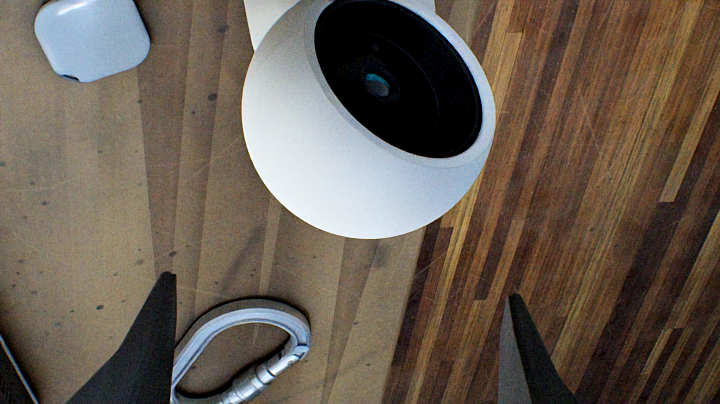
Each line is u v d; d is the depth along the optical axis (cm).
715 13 172.3
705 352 237.5
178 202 46.4
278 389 56.3
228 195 46.7
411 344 215.1
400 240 50.4
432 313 209.8
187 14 40.2
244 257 49.3
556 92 177.8
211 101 43.1
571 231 201.4
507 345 24.2
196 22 40.5
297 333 52.3
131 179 45.1
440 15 42.4
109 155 44.0
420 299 206.4
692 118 187.5
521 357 22.8
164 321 23.1
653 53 175.8
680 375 241.7
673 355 235.6
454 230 195.4
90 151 43.7
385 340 55.2
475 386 228.7
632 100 182.1
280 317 51.4
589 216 199.6
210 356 53.6
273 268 50.2
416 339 214.3
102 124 42.9
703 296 223.1
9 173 43.6
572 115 181.9
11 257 46.7
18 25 39.0
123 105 42.4
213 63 41.9
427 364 220.4
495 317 214.3
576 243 204.0
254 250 49.2
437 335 214.7
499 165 186.7
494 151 184.2
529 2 164.6
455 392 228.8
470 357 221.5
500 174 188.1
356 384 57.2
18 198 44.6
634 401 245.0
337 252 50.2
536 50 171.2
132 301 49.9
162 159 44.7
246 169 45.9
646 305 221.2
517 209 194.8
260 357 54.3
